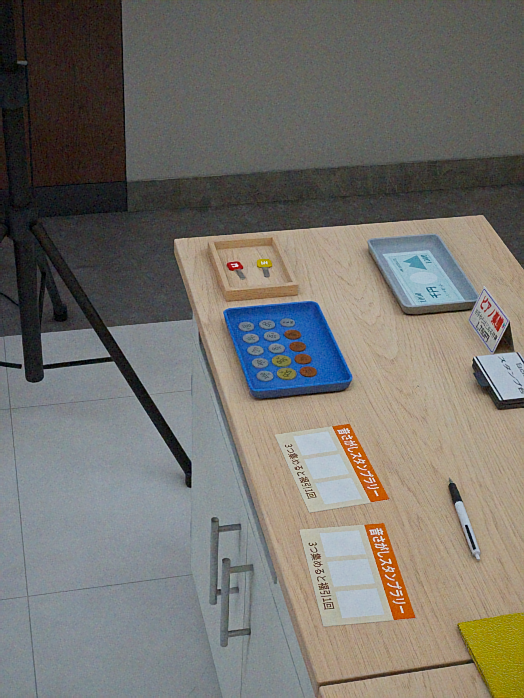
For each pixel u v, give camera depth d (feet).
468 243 6.537
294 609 4.379
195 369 6.832
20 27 10.830
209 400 6.449
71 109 11.362
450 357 5.676
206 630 7.405
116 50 11.138
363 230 6.608
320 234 6.556
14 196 8.236
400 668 4.178
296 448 5.098
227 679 6.761
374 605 4.401
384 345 5.735
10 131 7.965
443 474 5.003
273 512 4.781
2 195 11.691
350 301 6.031
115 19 10.975
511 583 4.519
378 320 5.904
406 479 4.969
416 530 4.729
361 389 5.450
